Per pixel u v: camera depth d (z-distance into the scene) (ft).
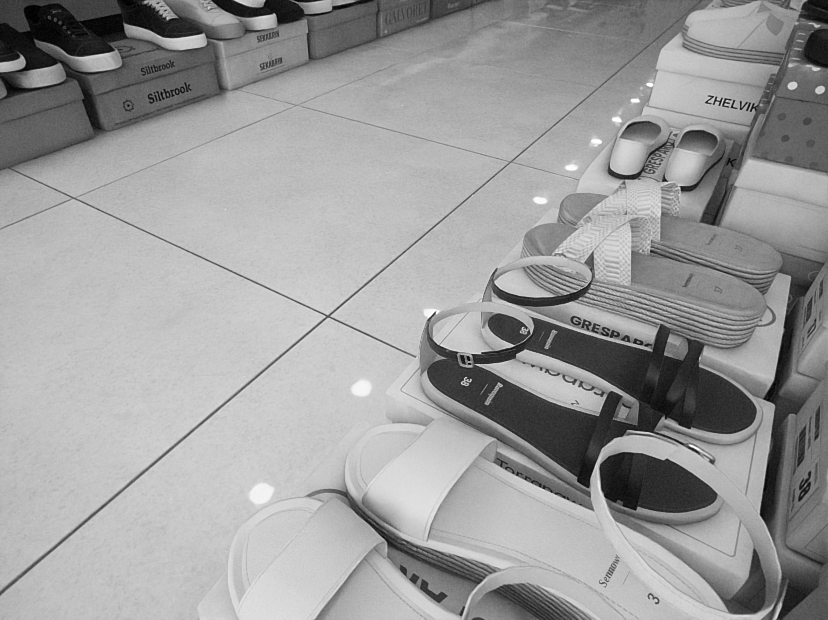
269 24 4.725
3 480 1.749
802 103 1.924
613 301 1.841
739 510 0.862
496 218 3.098
